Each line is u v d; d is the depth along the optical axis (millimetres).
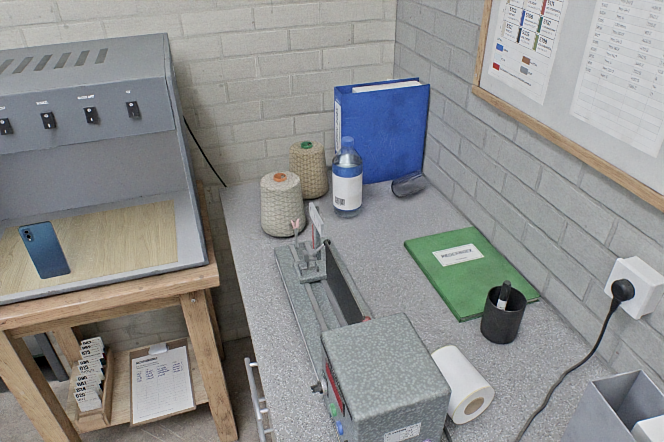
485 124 1222
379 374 715
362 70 1667
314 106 1686
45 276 1212
